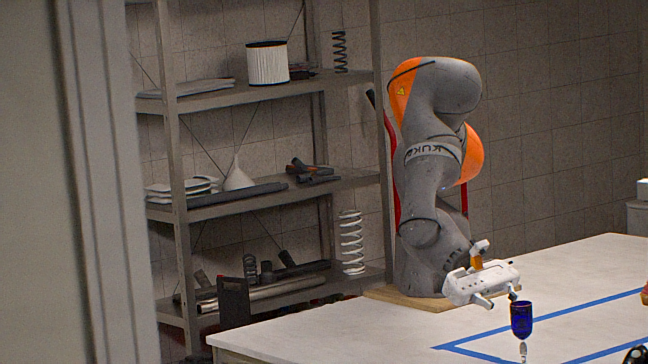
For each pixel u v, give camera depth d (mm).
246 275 5874
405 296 4466
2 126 1577
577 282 4528
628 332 3992
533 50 6770
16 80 1577
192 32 5793
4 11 1557
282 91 5582
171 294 5931
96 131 1630
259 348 4131
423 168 3893
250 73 5643
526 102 6797
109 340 1680
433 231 3818
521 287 4488
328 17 6129
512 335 4053
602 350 3858
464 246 3825
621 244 4946
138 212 1674
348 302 4523
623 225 7270
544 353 3875
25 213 1607
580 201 7084
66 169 1625
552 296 4399
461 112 4041
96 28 1610
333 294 6085
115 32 1623
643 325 4042
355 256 6403
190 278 5486
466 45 6551
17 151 1590
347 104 6252
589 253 4864
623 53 7083
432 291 4415
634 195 7278
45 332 1643
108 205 1652
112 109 1636
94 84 1619
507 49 6684
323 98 6114
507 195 6825
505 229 6852
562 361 3799
